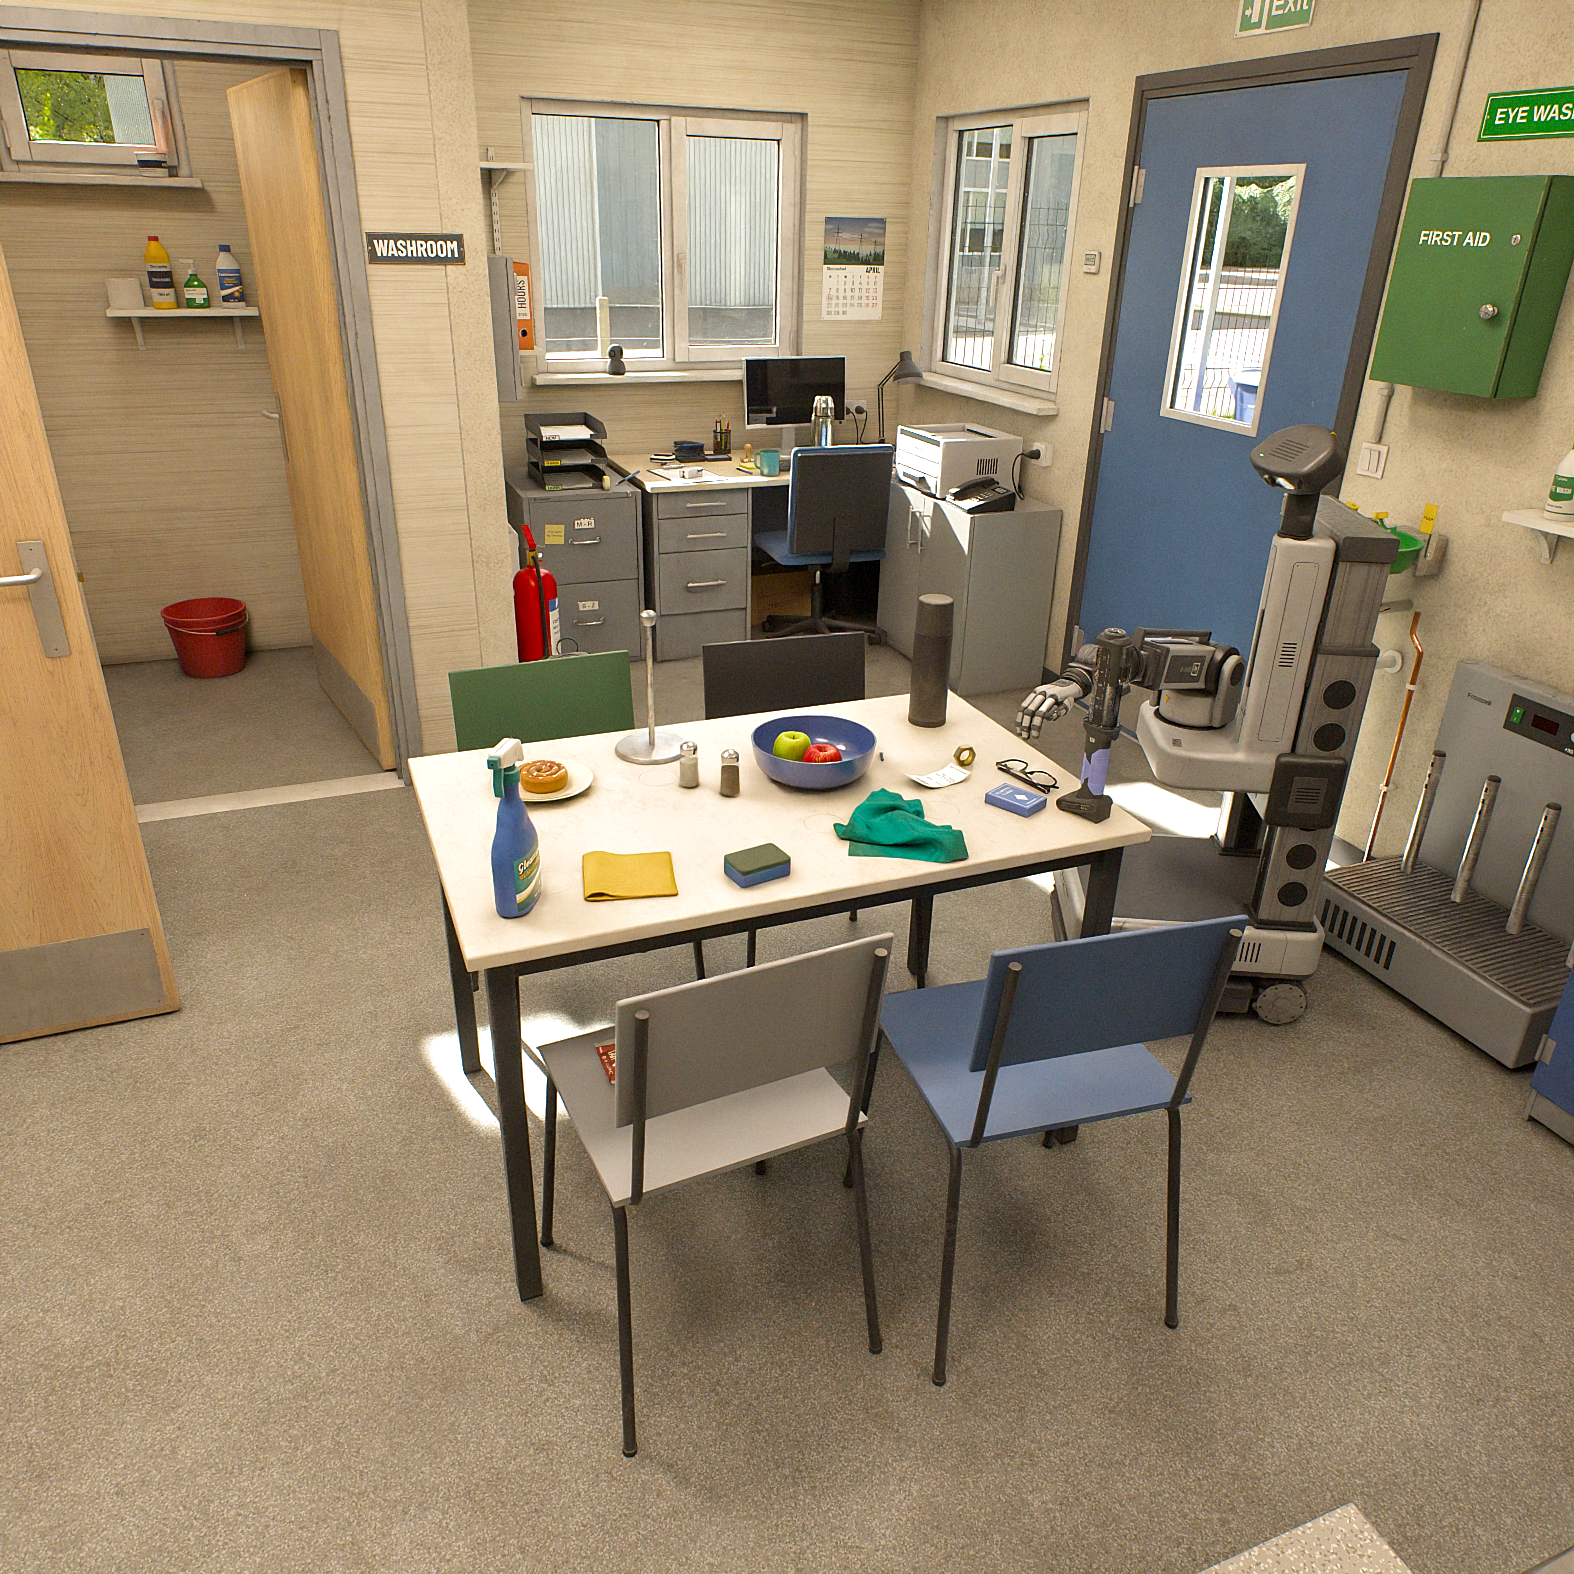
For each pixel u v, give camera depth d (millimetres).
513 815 1774
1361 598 2413
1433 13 2912
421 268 3320
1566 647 2831
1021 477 4832
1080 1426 1879
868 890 1947
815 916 1979
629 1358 1771
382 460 3473
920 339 5419
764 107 4950
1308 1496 1784
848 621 5625
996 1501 1766
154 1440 1822
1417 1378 1972
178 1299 2058
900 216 5348
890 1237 2220
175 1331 1999
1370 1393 1945
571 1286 2102
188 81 4204
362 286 3273
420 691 3804
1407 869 3112
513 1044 1844
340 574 3921
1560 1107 2449
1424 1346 2029
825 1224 2245
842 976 1646
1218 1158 2429
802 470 4671
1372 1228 2267
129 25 2865
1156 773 2649
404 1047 2690
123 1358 1950
